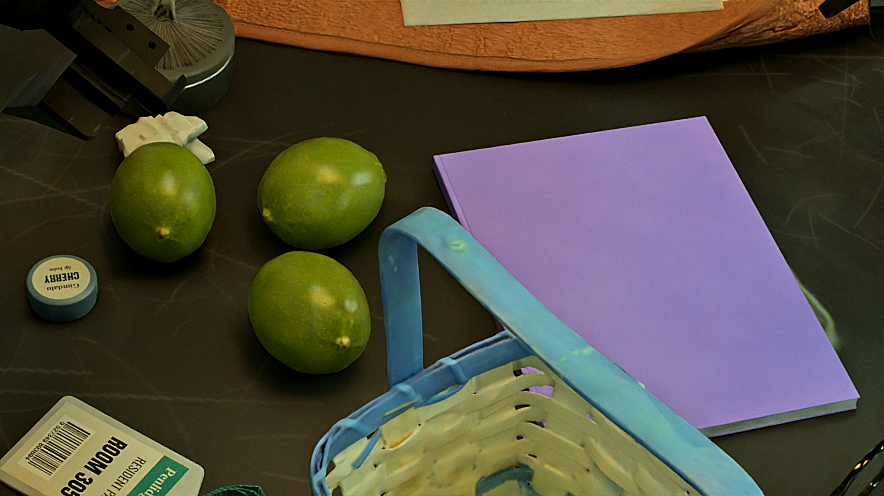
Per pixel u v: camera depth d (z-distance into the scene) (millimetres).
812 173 1187
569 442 942
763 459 1028
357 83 1219
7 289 1079
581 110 1214
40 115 853
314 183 1078
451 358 899
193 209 1064
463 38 1249
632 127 1191
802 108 1229
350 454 885
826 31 1253
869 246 1146
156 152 1074
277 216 1086
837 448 1036
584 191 1148
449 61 1233
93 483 985
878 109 1233
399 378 887
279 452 1011
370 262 1111
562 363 761
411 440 908
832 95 1240
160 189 1058
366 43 1241
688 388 1046
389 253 831
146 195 1058
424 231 799
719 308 1089
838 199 1172
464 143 1186
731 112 1222
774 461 1027
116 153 1161
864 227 1157
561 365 760
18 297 1075
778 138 1208
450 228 801
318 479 851
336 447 873
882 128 1221
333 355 1016
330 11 1260
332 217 1080
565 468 953
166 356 1052
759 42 1241
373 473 904
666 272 1106
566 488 958
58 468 990
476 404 925
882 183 1185
